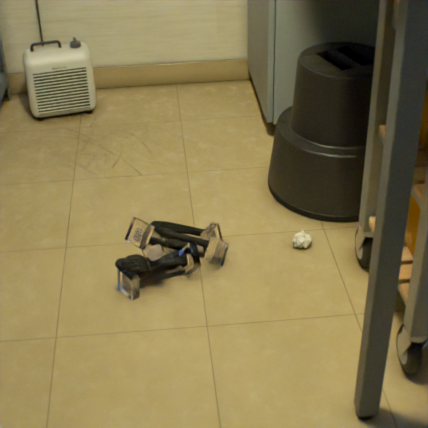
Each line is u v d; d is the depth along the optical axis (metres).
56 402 1.503
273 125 2.458
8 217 2.056
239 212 2.046
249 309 1.719
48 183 2.197
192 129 2.450
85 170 2.253
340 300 1.736
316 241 1.927
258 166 2.244
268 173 2.144
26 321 1.705
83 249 1.926
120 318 1.706
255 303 1.736
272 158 2.087
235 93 2.666
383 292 1.268
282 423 1.444
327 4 2.140
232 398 1.500
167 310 1.724
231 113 2.537
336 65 2.080
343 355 1.590
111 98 2.661
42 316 1.718
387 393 1.498
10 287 1.807
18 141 2.417
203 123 2.482
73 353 1.617
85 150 2.354
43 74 2.431
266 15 2.185
